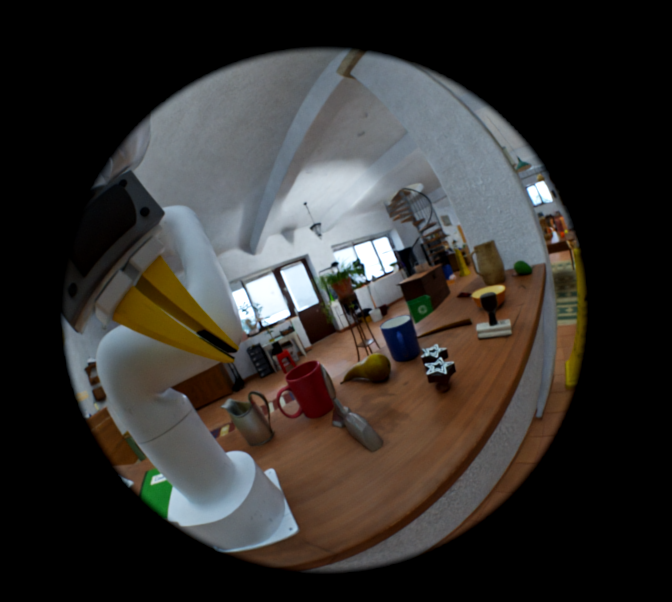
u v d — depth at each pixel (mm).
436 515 203
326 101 1018
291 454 257
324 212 4332
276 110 1175
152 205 73
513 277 521
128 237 61
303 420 343
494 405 172
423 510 114
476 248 577
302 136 1418
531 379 401
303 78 848
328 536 105
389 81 538
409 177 3791
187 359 134
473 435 154
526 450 445
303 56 548
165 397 132
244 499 117
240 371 3992
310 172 2563
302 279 4986
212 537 74
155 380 117
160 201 1547
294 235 4619
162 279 84
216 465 133
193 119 838
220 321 153
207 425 2386
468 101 973
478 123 383
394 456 187
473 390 220
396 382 343
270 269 4666
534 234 451
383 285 5519
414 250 6127
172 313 100
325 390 345
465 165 589
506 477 404
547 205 3296
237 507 107
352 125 1743
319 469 210
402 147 2273
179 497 111
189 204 1928
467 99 954
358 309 4846
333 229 5026
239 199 2408
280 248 4475
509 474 406
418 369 349
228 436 363
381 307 5026
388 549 161
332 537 103
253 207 2793
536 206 3948
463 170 613
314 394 331
